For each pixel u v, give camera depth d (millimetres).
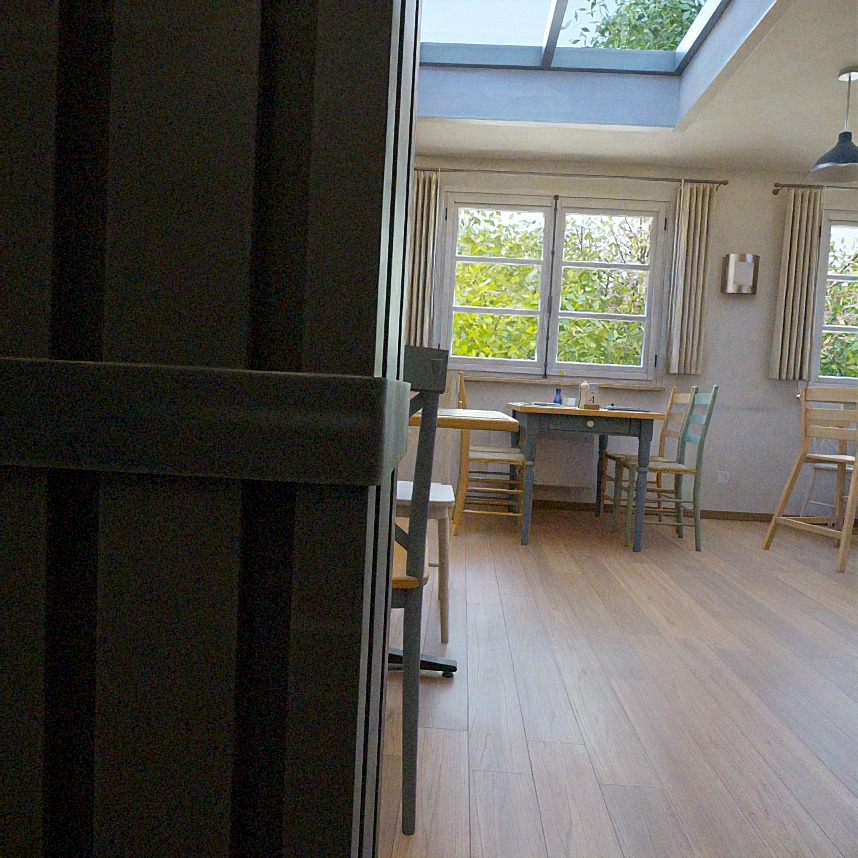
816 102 3576
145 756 104
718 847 1212
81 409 99
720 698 1840
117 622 103
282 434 99
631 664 2050
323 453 99
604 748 1543
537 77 4013
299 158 107
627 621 2452
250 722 113
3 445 100
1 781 105
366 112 98
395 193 117
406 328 4674
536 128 4157
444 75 4036
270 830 114
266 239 108
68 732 113
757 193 4669
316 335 100
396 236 123
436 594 2656
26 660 104
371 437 99
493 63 3971
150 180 99
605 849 1192
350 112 98
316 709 103
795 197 4543
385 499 131
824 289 4691
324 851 105
